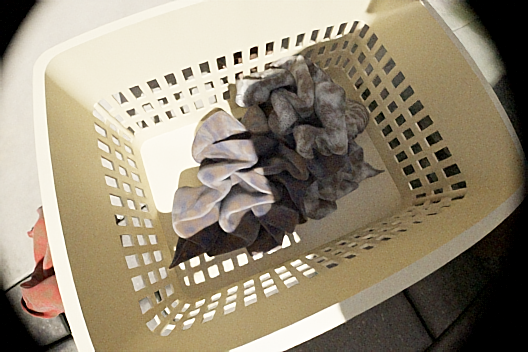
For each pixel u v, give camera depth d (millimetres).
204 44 334
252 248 368
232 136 418
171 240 444
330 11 360
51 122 236
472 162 303
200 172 347
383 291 192
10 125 507
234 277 429
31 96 528
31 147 492
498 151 260
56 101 256
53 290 336
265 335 184
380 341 407
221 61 557
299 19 355
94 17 596
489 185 280
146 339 246
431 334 415
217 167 339
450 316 416
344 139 312
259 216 349
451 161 337
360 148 460
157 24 277
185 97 424
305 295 237
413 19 310
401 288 193
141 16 266
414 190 433
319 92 320
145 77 346
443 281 436
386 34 368
